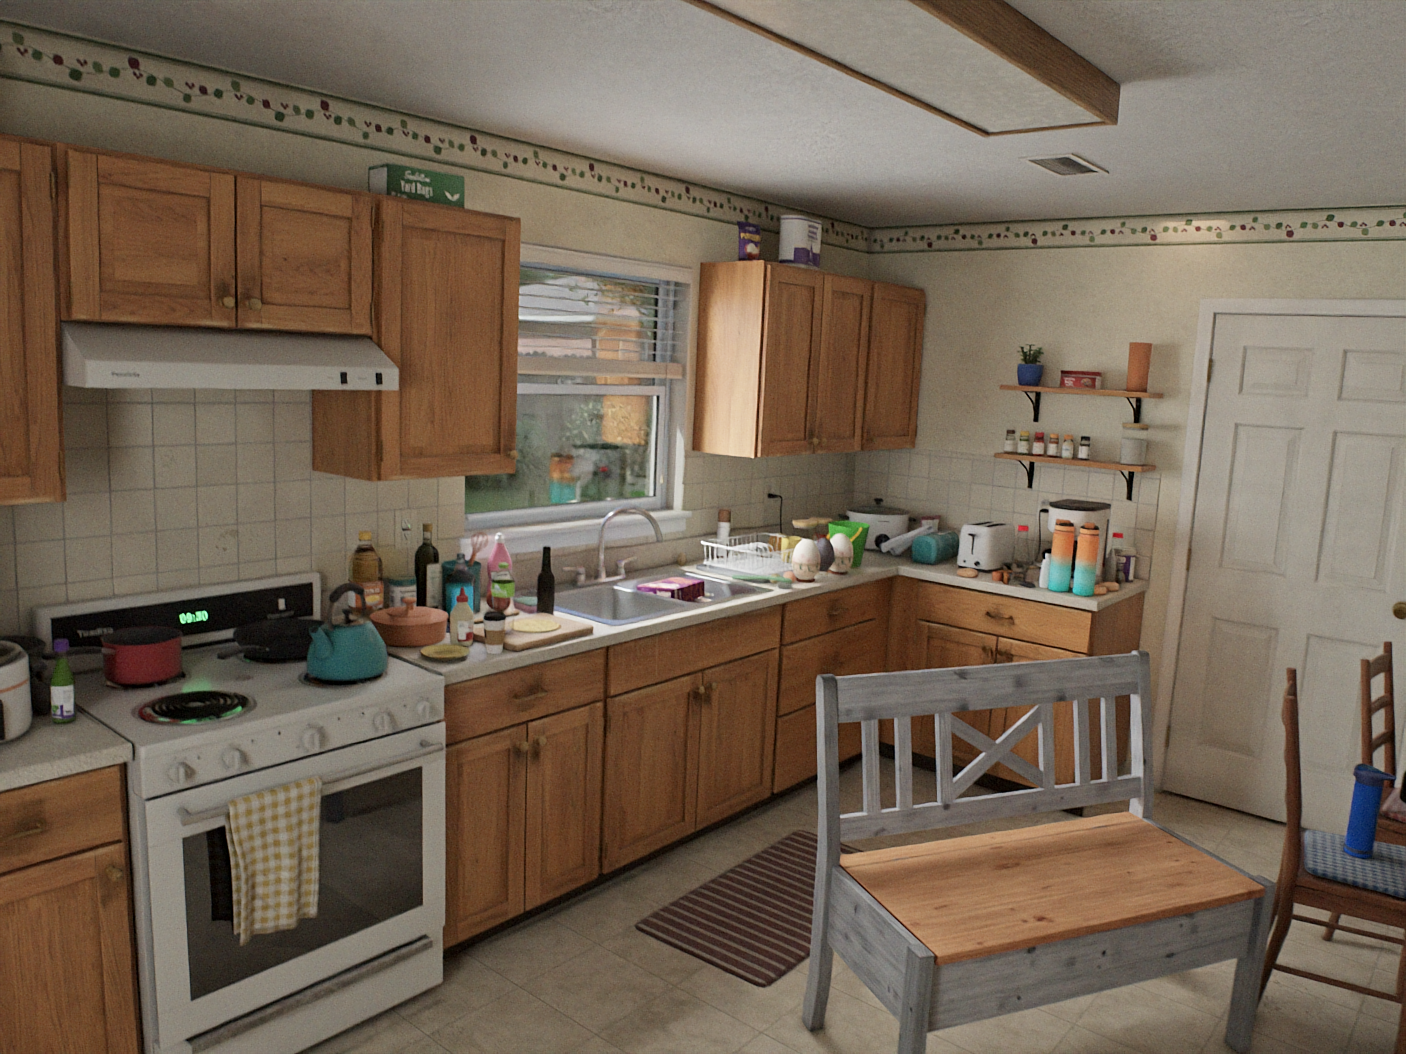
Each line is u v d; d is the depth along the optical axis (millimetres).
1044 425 4655
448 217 2865
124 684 2447
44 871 2021
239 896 2274
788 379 4189
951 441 4954
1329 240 3872
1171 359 4282
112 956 2144
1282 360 4016
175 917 2181
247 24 2301
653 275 3996
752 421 4099
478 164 3323
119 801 2120
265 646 2669
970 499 4908
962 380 4891
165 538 2711
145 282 2281
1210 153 3132
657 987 2894
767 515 4767
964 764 4376
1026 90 2261
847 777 4482
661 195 3982
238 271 2437
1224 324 4139
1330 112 2584
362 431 2825
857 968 2518
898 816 2714
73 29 2361
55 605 2484
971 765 2813
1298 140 2896
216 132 2680
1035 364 4512
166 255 2306
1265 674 4155
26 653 2110
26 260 2092
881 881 2571
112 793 2107
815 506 5062
